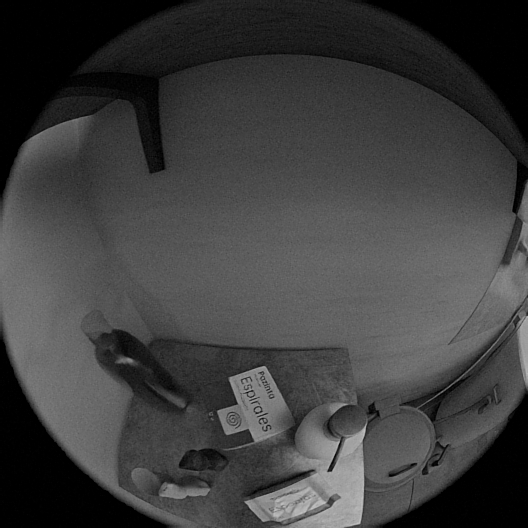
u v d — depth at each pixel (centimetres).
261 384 30.8
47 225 14.1
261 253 28.0
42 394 6.7
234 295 33.0
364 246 26.6
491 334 47.9
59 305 16.8
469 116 11.8
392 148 18.4
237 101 16.5
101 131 16.1
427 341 42.7
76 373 17.1
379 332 38.7
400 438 35.7
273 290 32.0
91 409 17.0
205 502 12.7
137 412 25.7
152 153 18.1
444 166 18.2
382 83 13.5
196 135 18.7
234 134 18.8
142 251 28.3
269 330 38.3
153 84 12.9
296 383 33.8
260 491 15.2
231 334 39.8
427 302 33.3
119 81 7.8
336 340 40.2
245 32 7.2
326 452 14.5
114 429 20.2
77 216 20.6
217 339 41.3
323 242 26.6
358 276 29.8
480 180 17.6
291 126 18.2
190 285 32.1
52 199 14.2
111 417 21.2
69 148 14.4
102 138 16.8
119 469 12.4
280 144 19.5
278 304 33.8
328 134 18.5
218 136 18.9
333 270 29.3
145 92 12.3
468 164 16.9
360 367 48.9
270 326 37.5
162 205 23.8
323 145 19.3
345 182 21.6
